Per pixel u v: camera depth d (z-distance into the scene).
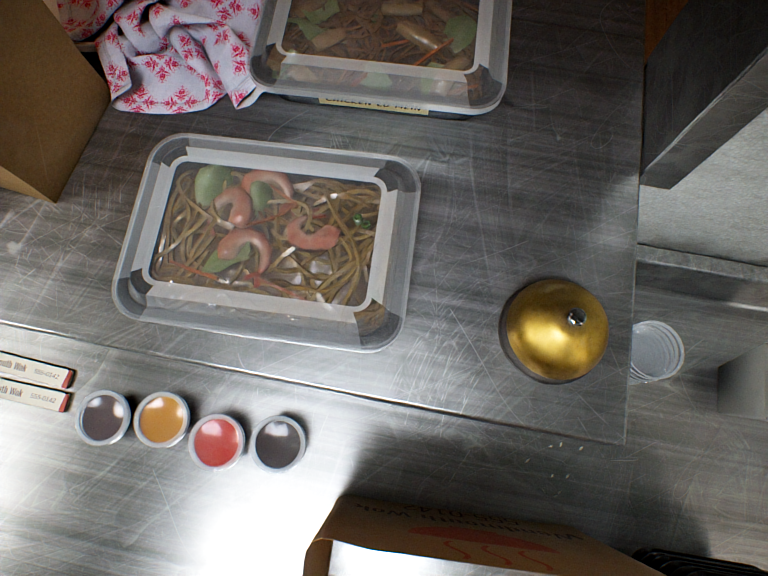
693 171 0.454
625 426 0.403
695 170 0.452
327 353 0.422
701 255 0.585
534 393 0.411
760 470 0.592
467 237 0.448
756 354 0.547
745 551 0.568
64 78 0.430
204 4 0.494
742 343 0.634
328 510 0.588
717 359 0.629
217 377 0.632
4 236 0.455
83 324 0.431
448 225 0.451
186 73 0.496
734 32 0.346
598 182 0.461
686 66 0.411
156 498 0.594
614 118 0.479
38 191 0.438
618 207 0.454
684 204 0.510
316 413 0.619
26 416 0.622
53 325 0.432
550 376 0.390
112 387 0.630
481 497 0.590
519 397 0.410
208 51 0.489
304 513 0.588
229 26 0.469
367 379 0.416
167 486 0.598
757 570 0.485
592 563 0.399
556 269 0.439
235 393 0.627
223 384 0.630
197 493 0.595
